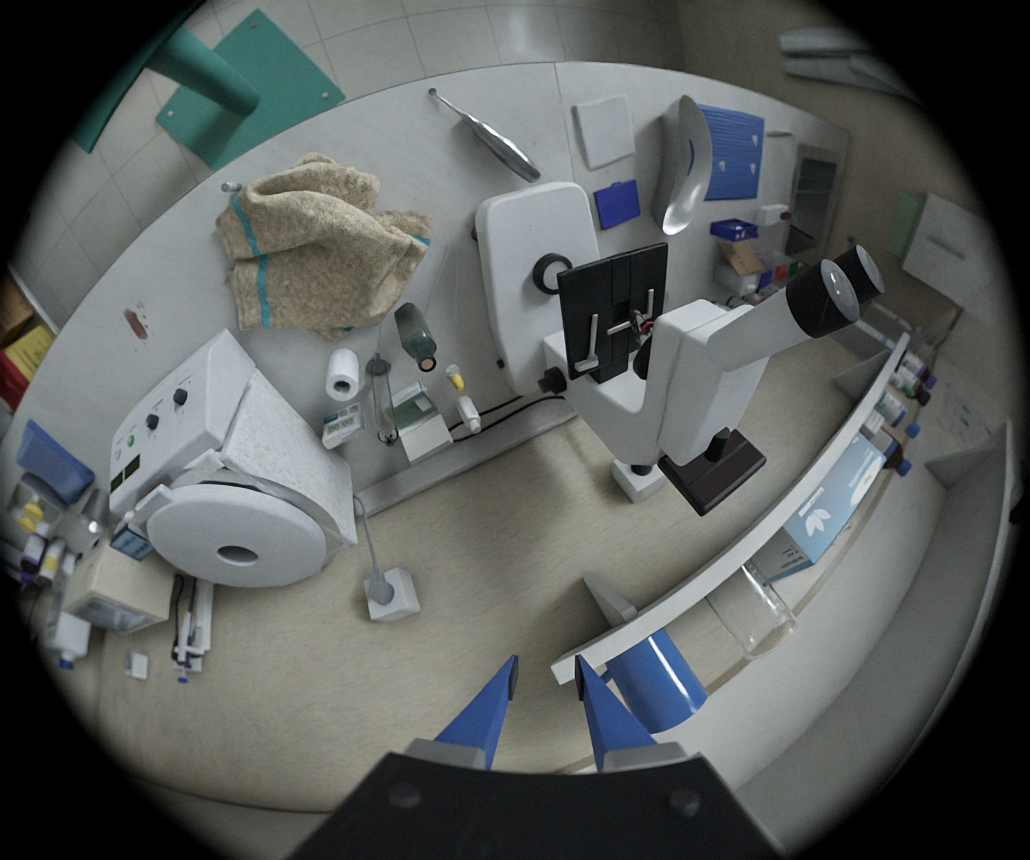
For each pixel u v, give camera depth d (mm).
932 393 370
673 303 610
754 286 522
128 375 241
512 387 533
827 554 315
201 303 259
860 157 397
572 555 451
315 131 206
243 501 252
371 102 208
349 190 248
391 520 564
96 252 418
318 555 359
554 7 521
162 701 287
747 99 297
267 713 314
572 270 246
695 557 396
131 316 207
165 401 228
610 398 356
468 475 597
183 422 217
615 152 339
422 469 609
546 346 474
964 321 293
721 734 218
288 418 379
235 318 296
